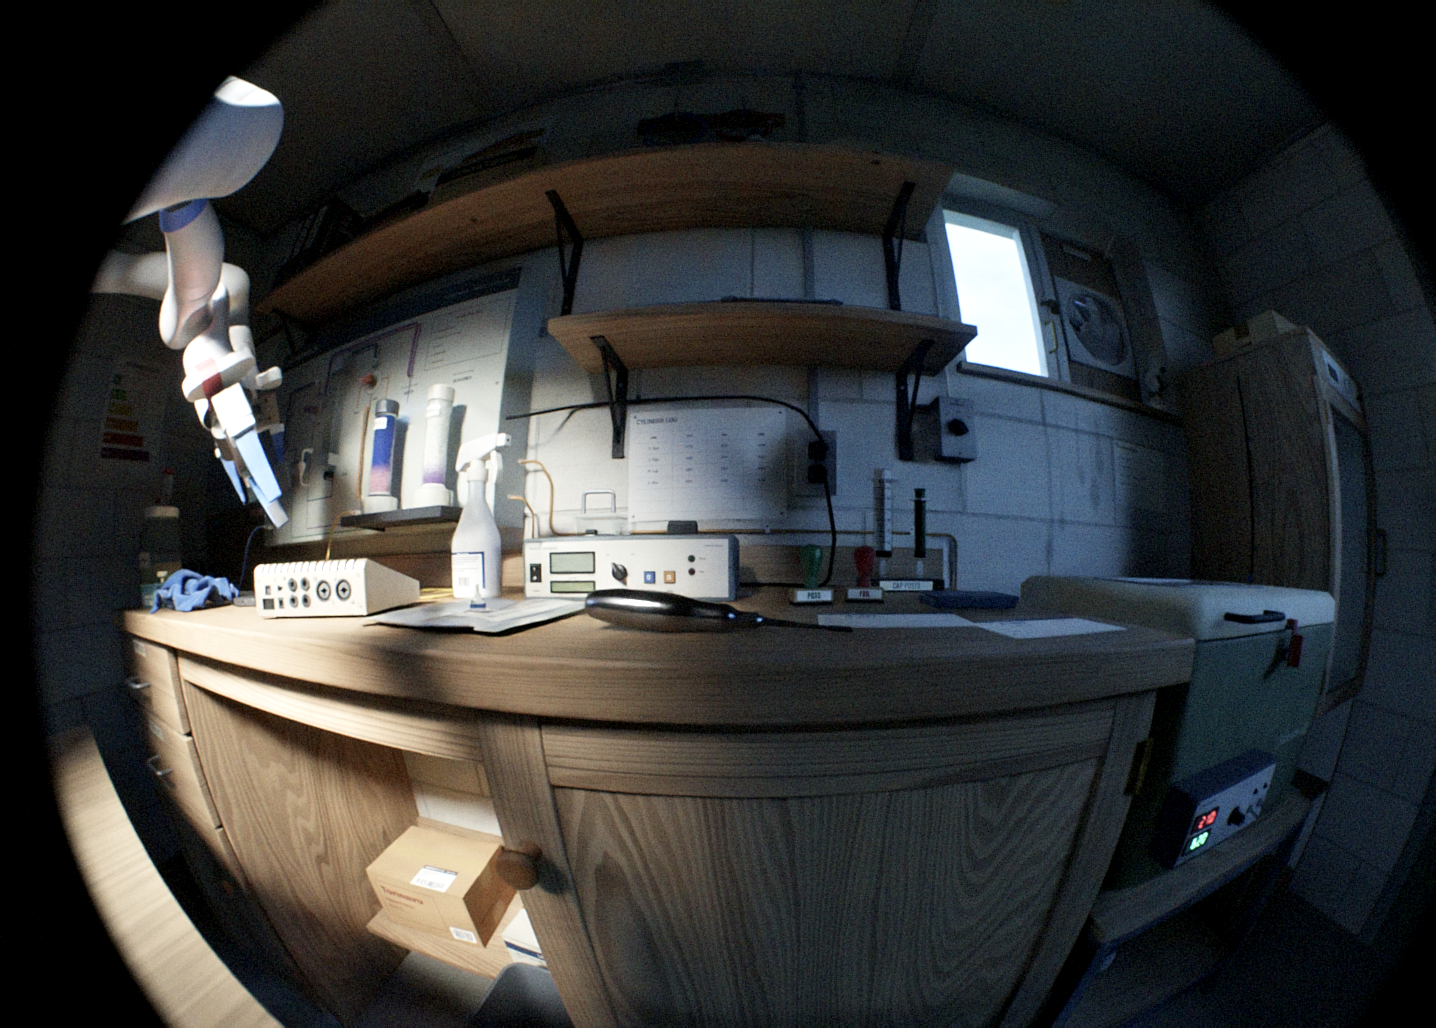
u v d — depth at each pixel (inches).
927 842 10.18
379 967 18.90
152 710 8.83
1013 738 9.78
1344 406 13.33
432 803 30.77
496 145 19.38
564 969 10.19
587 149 25.82
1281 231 15.57
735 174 21.30
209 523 26.29
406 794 29.54
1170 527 30.46
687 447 28.83
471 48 14.24
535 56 18.30
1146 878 13.57
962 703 8.90
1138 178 26.64
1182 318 28.58
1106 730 9.90
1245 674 12.29
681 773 9.59
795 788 9.70
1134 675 9.04
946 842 10.21
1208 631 11.98
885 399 28.97
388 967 19.88
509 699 8.62
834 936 10.42
